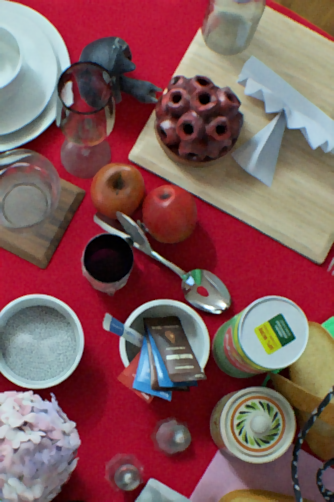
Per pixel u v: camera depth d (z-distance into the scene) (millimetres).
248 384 1012
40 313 994
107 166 981
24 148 1035
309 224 1015
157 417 1010
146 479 1004
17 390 1013
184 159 999
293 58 1031
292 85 1028
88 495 1003
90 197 1030
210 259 1024
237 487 999
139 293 1021
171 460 1006
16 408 705
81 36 1046
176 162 1021
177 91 965
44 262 1019
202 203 1029
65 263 1024
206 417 1009
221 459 1001
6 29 972
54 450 692
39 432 689
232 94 969
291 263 1023
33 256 1017
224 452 988
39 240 1018
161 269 1023
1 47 1016
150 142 1023
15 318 990
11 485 691
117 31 1046
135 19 1048
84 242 1026
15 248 1019
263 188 1018
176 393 1012
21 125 1011
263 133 998
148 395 952
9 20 1025
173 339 981
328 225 1015
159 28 1047
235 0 916
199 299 1019
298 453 926
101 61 961
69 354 988
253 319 840
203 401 1011
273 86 1026
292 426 908
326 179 1019
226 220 1027
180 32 1046
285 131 1024
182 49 1044
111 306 1020
